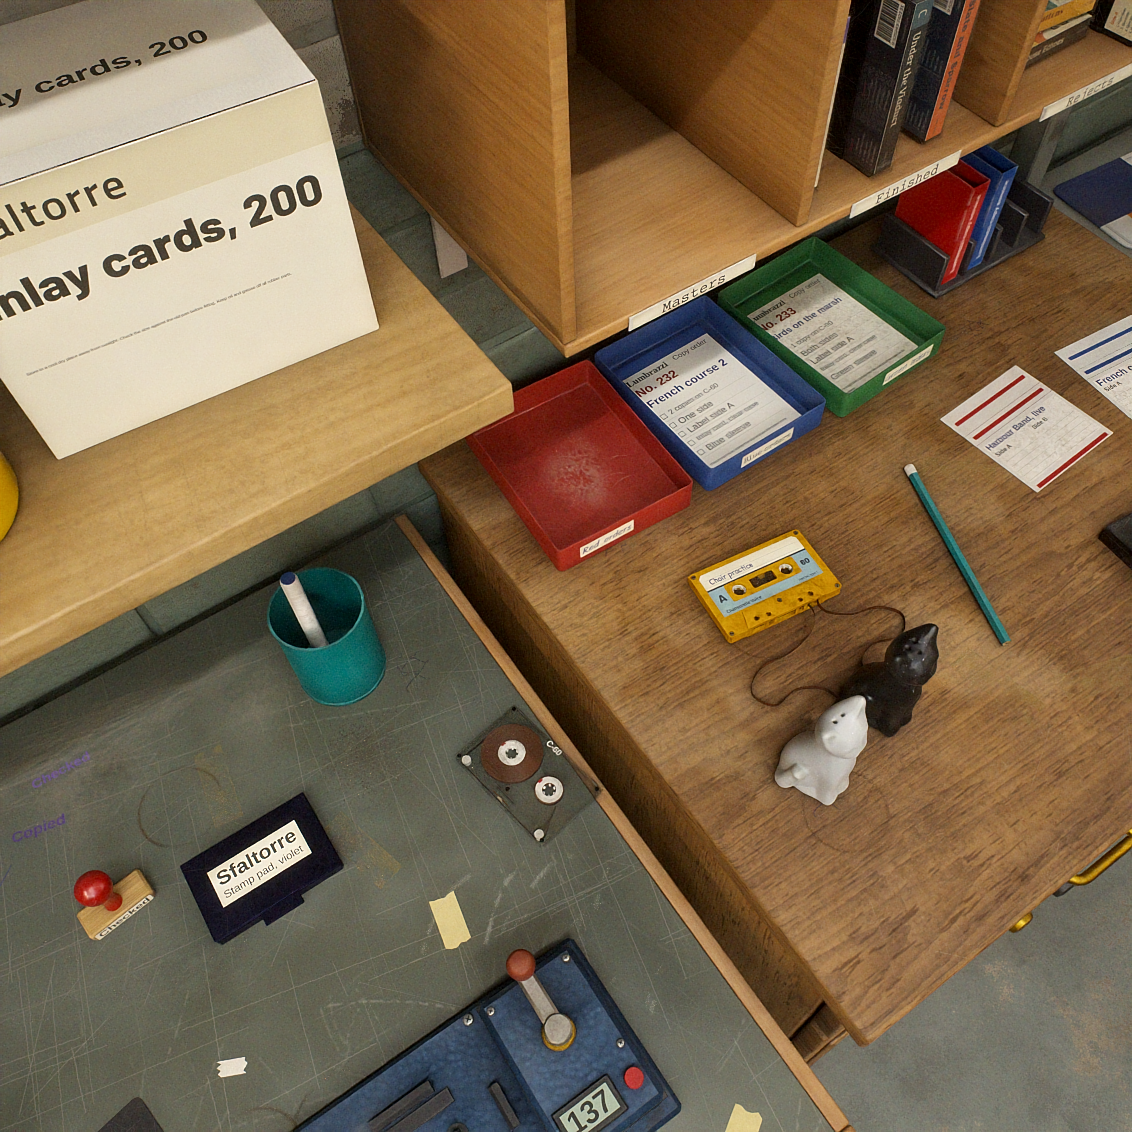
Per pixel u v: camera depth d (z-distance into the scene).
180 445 0.467
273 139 0.405
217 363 0.470
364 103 0.630
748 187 0.618
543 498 0.855
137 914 0.747
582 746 0.930
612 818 0.775
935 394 0.908
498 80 0.465
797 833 0.694
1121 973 1.498
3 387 0.491
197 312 0.445
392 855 0.765
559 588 0.808
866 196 0.614
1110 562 0.805
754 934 0.749
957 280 0.978
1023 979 1.497
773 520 0.838
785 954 0.707
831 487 0.854
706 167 0.633
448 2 0.469
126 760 0.814
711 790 0.713
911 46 0.554
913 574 0.805
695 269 0.582
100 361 0.438
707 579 0.798
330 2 0.597
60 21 0.426
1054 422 0.885
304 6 0.590
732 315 0.942
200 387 0.475
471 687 0.840
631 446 0.883
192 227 0.415
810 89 0.534
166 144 0.385
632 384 0.920
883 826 0.695
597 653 0.775
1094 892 1.562
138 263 0.414
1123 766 0.713
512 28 0.431
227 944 0.733
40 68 0.406
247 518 0.444
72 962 0.730
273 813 0.769
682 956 0.719
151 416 0.473
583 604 0.799
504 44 0.444
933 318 0.918
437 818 0.780
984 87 0.638
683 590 0.803
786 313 0.964
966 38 0.587
